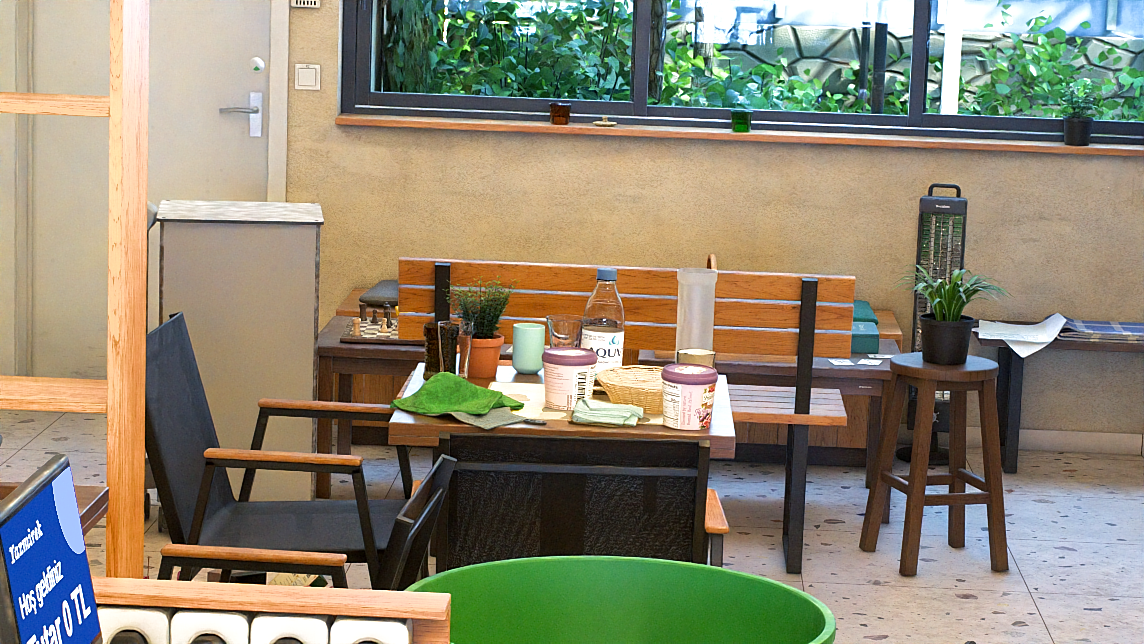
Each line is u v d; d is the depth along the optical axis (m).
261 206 7.552
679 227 8.858
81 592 2.314
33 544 2.190
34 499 2.213
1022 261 8.821
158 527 7.330
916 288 7.095
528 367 5.783
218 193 9.075
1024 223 8.801
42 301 9.164
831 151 8.794
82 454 8.321
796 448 7.100
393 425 5.229
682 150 8.818
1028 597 7.001
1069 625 6.740
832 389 7.447
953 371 7.128
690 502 4.710
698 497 4.677
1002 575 7.222
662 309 7.028
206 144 9.051
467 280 7.029
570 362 5.368
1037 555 7.460
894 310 8.867
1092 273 8.816
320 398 7.791
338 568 4.534
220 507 5.790
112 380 5.022
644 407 5.381
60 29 9.014
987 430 7.212
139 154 5.114
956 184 8.791
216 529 5.675
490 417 5.290
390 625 2.699
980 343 8.461
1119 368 8.861
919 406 7.164
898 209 8.814
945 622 6.727
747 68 18.222
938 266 8.599
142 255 5.183
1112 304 8.829
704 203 8.842
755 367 7.694
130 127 5.021
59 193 9.102
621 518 4.716
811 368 7.027
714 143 8.809
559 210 8.869
